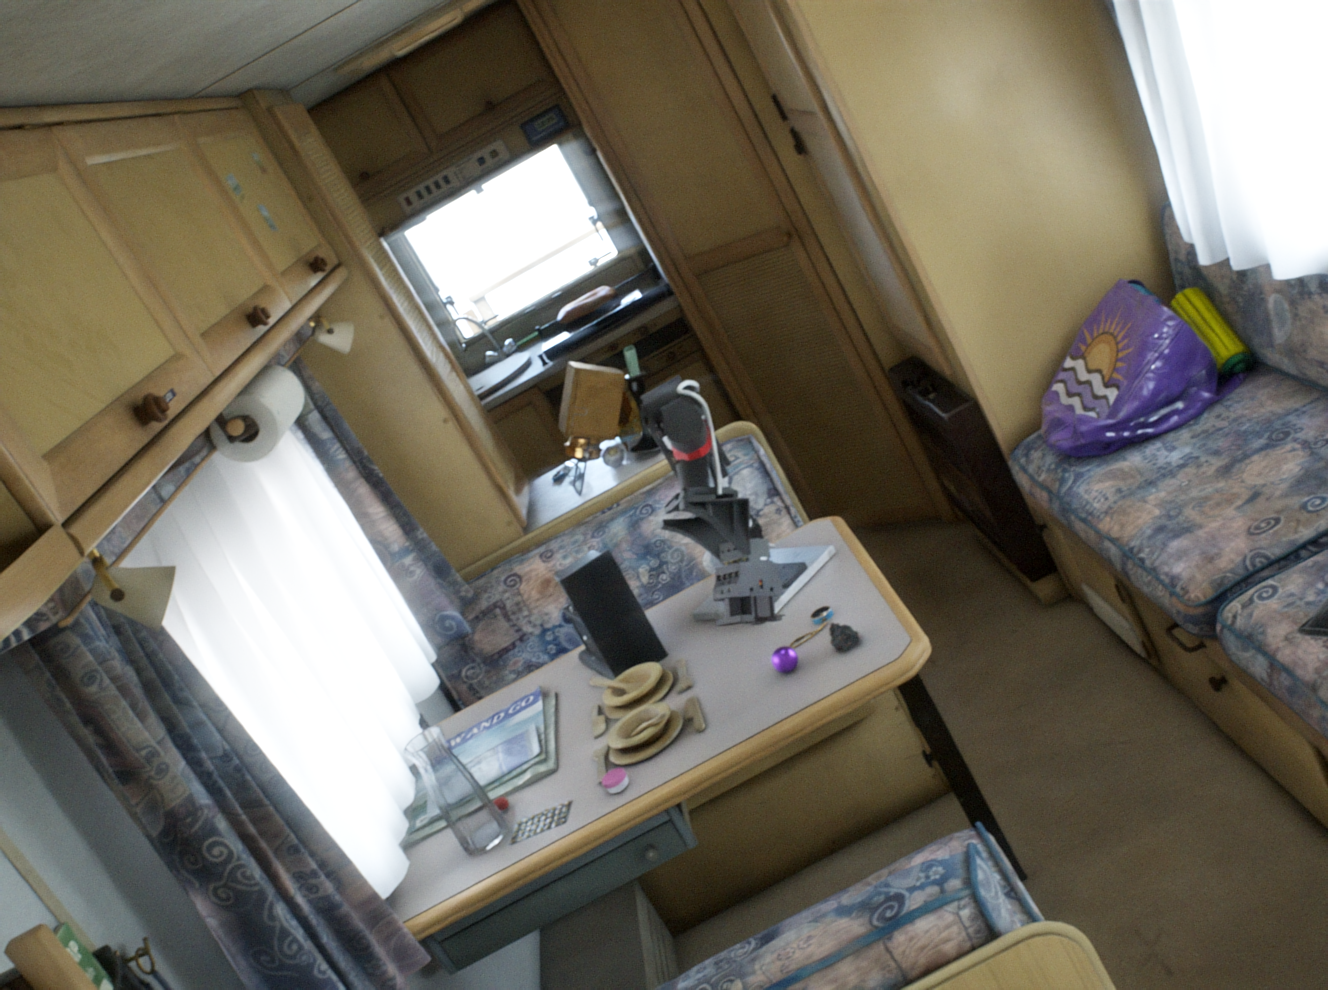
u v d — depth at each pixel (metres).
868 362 4.012
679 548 3.140
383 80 4.471
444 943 2.198
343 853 1.800
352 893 1.816
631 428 3.401
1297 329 2.657
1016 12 3.023
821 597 2.432
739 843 2.965
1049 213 3.149
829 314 4.002
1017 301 3.196
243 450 2.048
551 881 2.188
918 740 2.941
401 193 4.596
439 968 2.339
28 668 1.480
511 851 2.177
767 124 3.761
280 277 2.436
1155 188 3.157
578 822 2.152
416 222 4.698
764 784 2.933
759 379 4.348
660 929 2.941
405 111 4.504
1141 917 2.392
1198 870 2.423
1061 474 2.971
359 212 3.285
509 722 2.604
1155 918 2.374
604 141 4.172
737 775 2.894
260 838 1.718
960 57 3.037
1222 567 2.346
